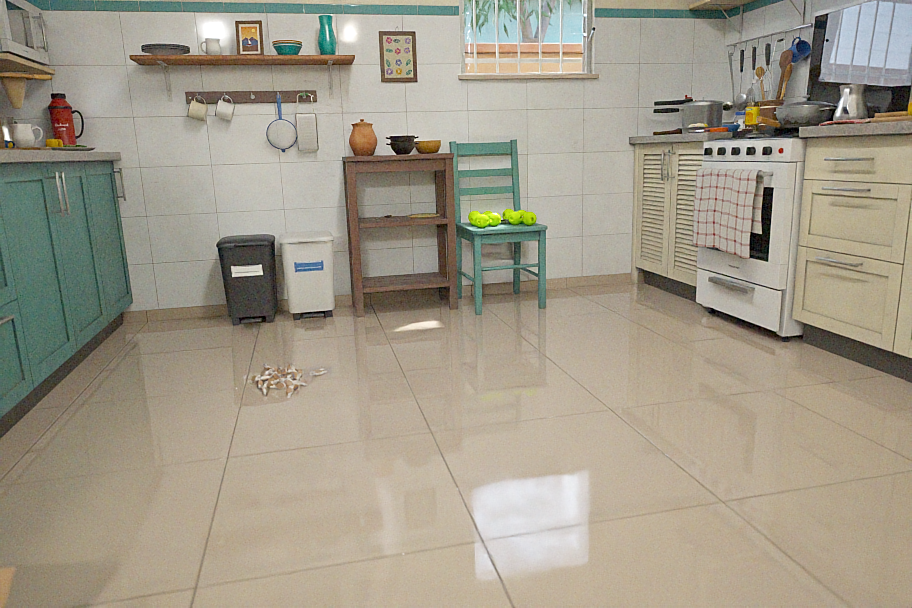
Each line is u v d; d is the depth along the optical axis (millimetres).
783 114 3069
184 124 3404
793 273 2752
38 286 2339
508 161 3831
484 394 2341
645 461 1808
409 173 3717
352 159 3302
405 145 3406
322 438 2020
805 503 1573
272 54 3429
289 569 1386
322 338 3123
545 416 2133
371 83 3569
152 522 1582
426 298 3882
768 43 3525
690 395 2269
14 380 2096
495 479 1736
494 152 3752
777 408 2136
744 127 3586
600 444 1919
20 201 2248
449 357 2773
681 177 3519
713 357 2664
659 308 3485
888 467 1732
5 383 2035
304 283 3428
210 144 3452
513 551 1422
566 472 1761
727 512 1546
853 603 1231
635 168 3989
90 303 2870
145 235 3473
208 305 3618
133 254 3479
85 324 2786
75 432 2125
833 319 2564
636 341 2914
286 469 1829
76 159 2697
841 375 2414
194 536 1518
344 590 1313
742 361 2604
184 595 1313
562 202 3958
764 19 3629
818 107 2979
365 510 1605
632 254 4112
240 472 1820
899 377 2366
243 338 3166
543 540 1459
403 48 3560
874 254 2351
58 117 3153
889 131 2205
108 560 1437
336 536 1500
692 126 3509
